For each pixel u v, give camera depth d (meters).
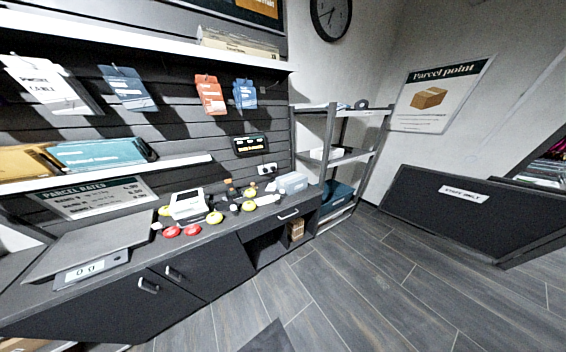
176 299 0.735
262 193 0.968
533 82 0.788
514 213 0.958
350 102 1.247
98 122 0.538
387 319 0.890
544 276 1.098
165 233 0.610
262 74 0.752
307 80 0.927
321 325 0.871
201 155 0.698
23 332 0.430
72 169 0.469
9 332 0.411
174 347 0.800
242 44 0.542
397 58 1.187
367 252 1.315
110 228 0.637
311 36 0.805
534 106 0.811
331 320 0.891
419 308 0.936
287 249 1.230
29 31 0.337
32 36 0.358
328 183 1.688
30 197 0.538
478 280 1.082
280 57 0.757
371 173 1.783
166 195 0.801
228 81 0.689
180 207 0.644
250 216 0.754
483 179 1.069
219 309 0.952
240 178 1.022
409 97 1.213
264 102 0.831
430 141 1.224
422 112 1.184
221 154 0.850
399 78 1.225
